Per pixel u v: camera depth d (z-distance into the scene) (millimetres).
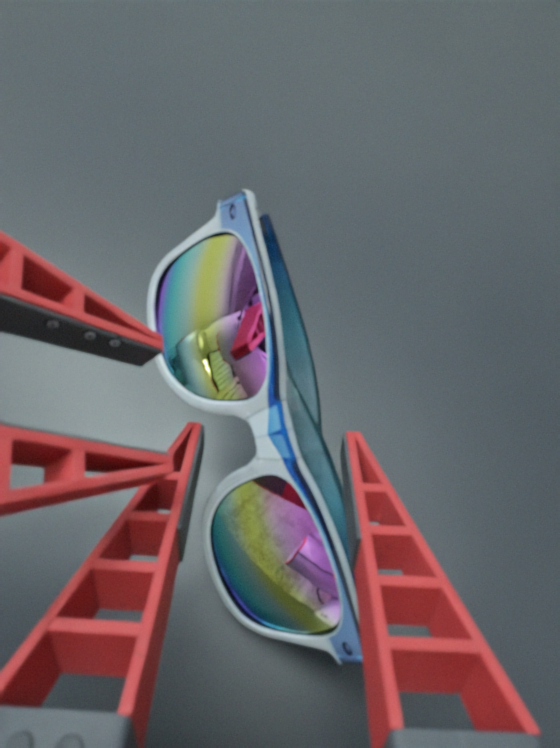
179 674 217
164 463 122
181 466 159
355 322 281
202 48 364
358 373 270
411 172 322
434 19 379
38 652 101
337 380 268
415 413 262
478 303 287
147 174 319
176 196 313
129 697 92
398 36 371
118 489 119
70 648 106
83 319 121
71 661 109
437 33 373
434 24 377
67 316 118
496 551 237
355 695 214
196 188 316
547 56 365
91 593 118
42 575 231
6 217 306
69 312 118
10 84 349
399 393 266
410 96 348
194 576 231
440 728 210
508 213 311
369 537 128
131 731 91
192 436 157
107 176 319
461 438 257
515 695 97
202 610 226
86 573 114
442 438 257
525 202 314
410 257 298
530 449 255
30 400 262
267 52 363
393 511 139
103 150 327
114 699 213
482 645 105
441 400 265
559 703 214
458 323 282
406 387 267
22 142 329
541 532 240
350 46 366
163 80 351
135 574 116
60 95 345
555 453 255
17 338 276
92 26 372
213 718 211
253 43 366
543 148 331
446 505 244
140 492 136
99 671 111
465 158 327
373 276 293
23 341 275
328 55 362
